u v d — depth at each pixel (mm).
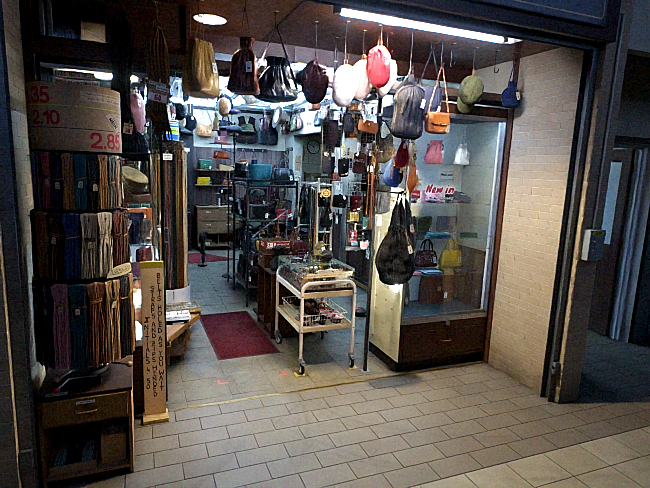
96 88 2239
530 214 3760
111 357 2543
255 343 4520
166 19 2825
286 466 2698
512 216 3941
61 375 2602
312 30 3254
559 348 3534
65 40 2613
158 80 2671
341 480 2596
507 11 2707
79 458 2560
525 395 3683
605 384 3937
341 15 2912
